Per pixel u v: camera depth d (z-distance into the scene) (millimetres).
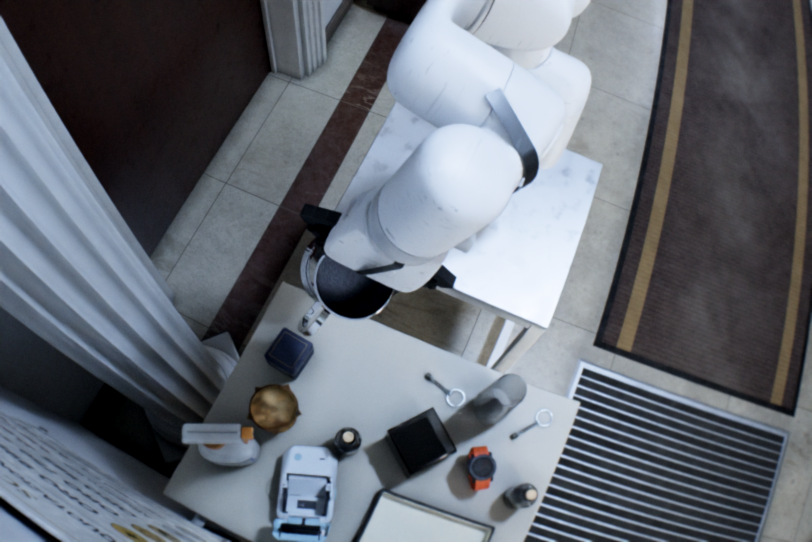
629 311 1780
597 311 1799
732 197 1938
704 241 1868
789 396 1533
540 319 1096
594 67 2285
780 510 1340
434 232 456
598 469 1537
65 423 1394
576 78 861
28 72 1038
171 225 2075
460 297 1168
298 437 960
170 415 1461
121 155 1660
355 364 1018
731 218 1897
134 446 1697
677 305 1767
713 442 1514
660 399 1618
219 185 2141
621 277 1843
